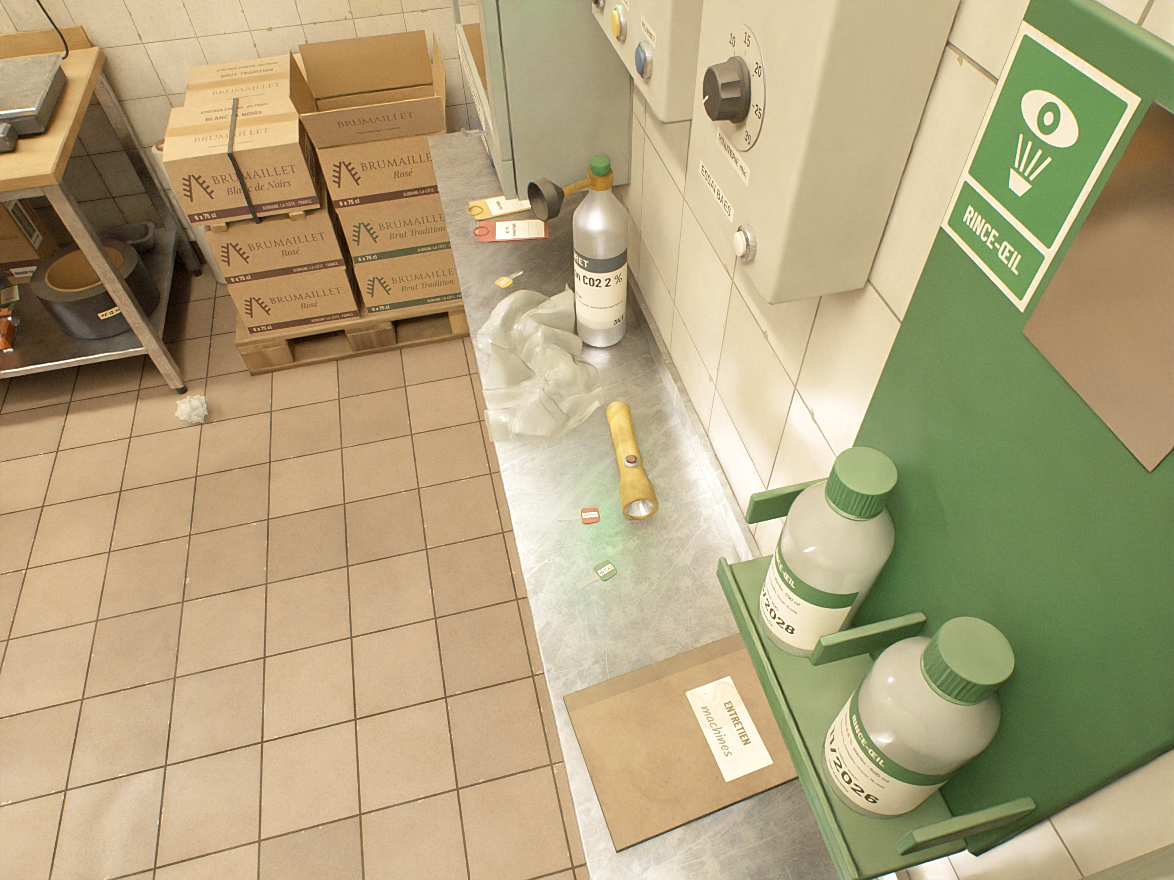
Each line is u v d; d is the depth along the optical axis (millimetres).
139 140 2420
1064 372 346
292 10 2250
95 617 1884
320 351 2450
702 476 946
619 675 784
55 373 2442
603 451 975
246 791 1616
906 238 459
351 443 2229
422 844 1543
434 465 2170
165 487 2139
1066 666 386
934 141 416
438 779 1623
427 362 2440
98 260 1970
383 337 2426
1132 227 298
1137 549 328
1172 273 285
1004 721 446
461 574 1942
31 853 1547
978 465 422
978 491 427
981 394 408
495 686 1752
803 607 537
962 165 398
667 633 813
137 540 2027
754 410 764
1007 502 405
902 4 364
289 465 2181
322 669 1786
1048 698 404
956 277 409
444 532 2024
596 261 975
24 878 1519
